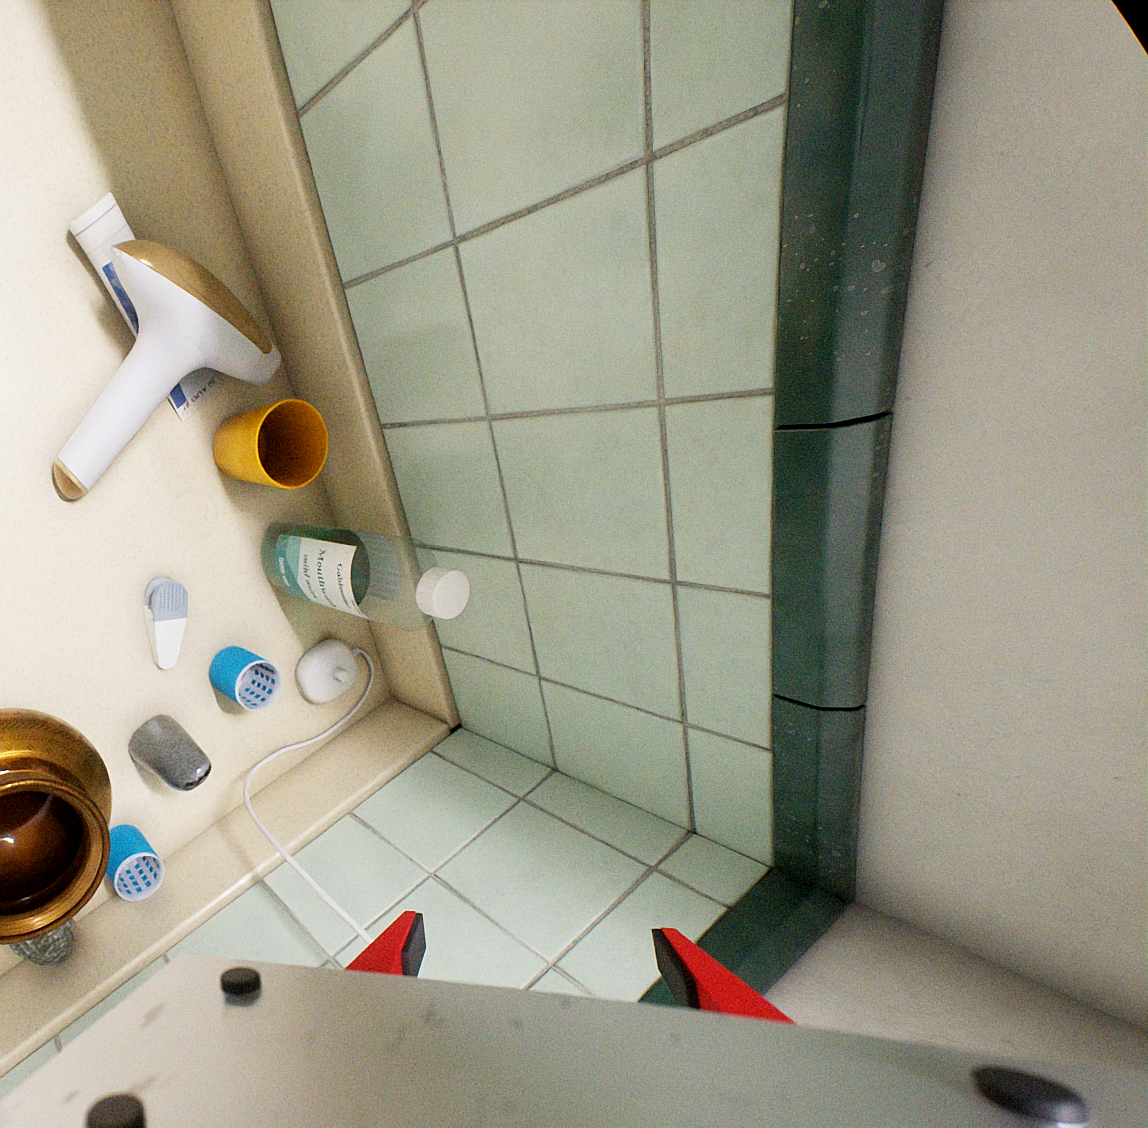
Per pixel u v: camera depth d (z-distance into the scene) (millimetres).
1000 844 328
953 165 232
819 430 284
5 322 472
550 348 370
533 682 534
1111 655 263
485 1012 79
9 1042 540
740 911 412
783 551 321
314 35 395
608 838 493
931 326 254
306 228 465
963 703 308
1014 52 211
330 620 672
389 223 417
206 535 586
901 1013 356
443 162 366
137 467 542
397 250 423
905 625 309
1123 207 209
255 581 620
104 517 541
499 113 329
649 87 279
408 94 364
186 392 538
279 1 403
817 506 299
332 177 437
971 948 366
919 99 226
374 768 646
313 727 698
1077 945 325
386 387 498
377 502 567
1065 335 231
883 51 223
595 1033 73
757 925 401
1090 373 231
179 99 484
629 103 285
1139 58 191
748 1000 124
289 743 690
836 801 370
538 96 312
